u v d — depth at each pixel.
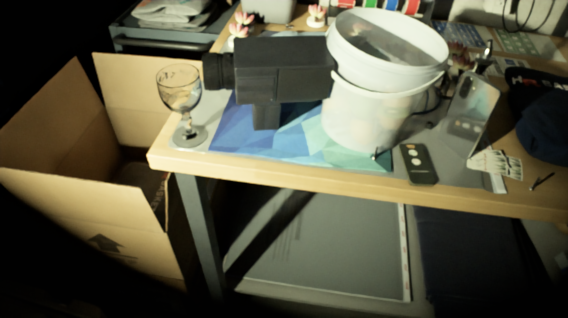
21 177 0.794
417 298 1.209
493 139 0.739
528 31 1.136
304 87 0.613
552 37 1.108
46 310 0.959
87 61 2.587
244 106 0.782
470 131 0.655
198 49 1.146
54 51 2.454
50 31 2.391
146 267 1.069
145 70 1.156
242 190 1.780
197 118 0.755
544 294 1.180
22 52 2.415
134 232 0.928
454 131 0.687
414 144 0.708
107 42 2.791
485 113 0.614
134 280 1.157
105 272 1.154
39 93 0.981
